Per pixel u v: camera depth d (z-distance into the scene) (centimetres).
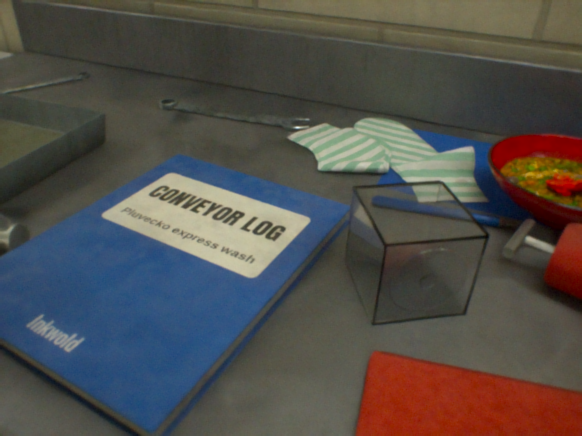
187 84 82.3
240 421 30.1
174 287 37.5
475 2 63.4
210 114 70.5
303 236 43.2
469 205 51.3
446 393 30.7
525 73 61.3
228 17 79.7
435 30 67.2
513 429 28.6
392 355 33.2
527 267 42.9
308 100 76.7
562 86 60.2
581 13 59.0
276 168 57.7
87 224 44.4
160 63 85.3
